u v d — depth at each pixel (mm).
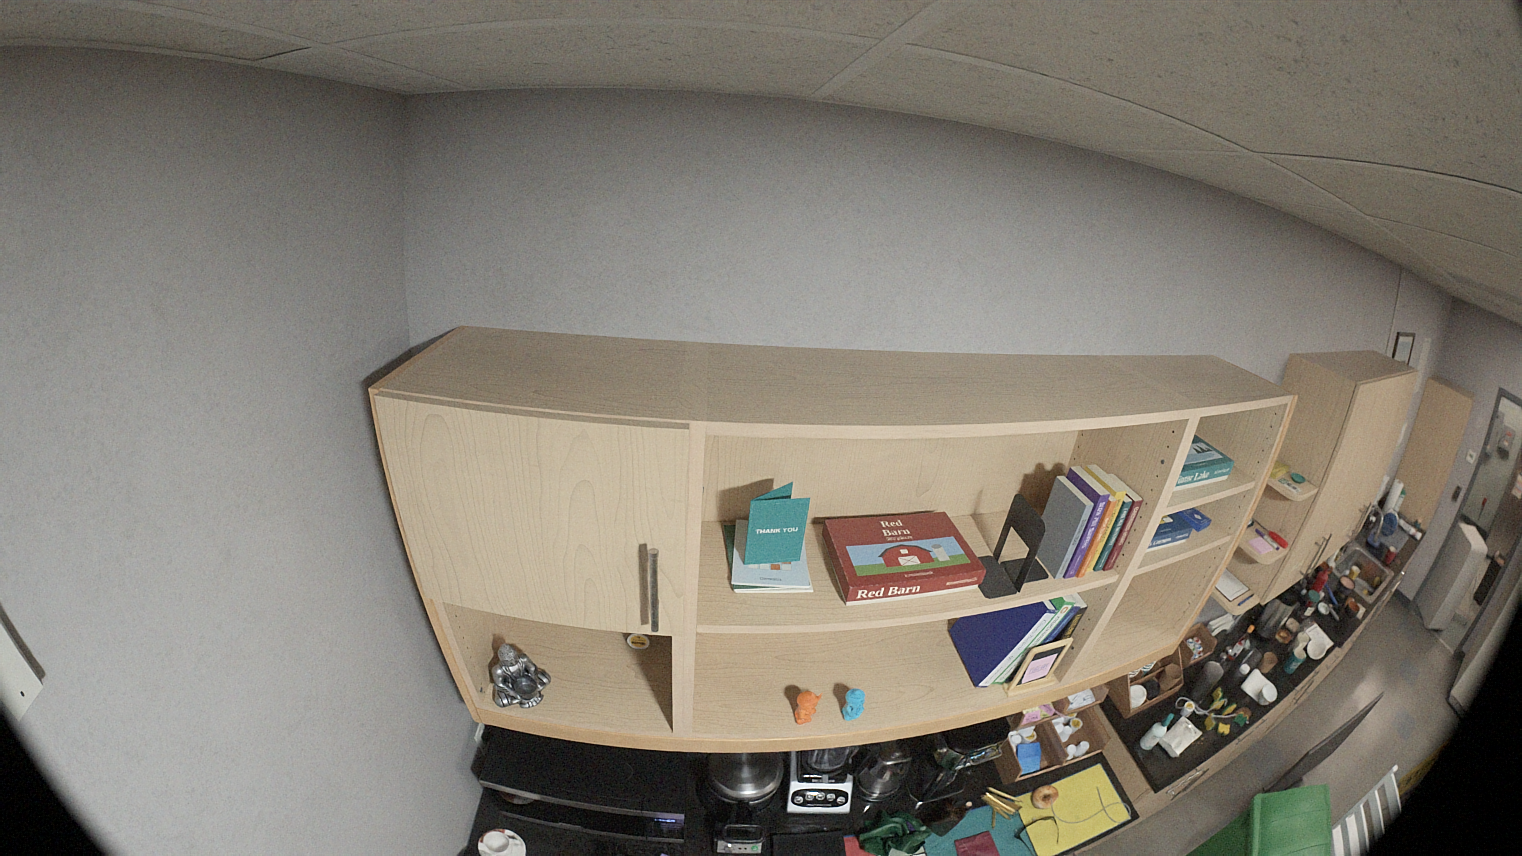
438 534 647
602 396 686
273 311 527
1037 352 985
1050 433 1022
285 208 538
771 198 896
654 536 654
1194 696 1034
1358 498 885
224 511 395
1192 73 307
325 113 595
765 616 766
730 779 964
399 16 371
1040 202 915
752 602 798
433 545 652
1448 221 226
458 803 767
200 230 381
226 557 378
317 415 622
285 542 504
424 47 495
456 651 736
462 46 510
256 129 455
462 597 677
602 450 622
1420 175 195
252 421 475
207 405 393
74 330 195
